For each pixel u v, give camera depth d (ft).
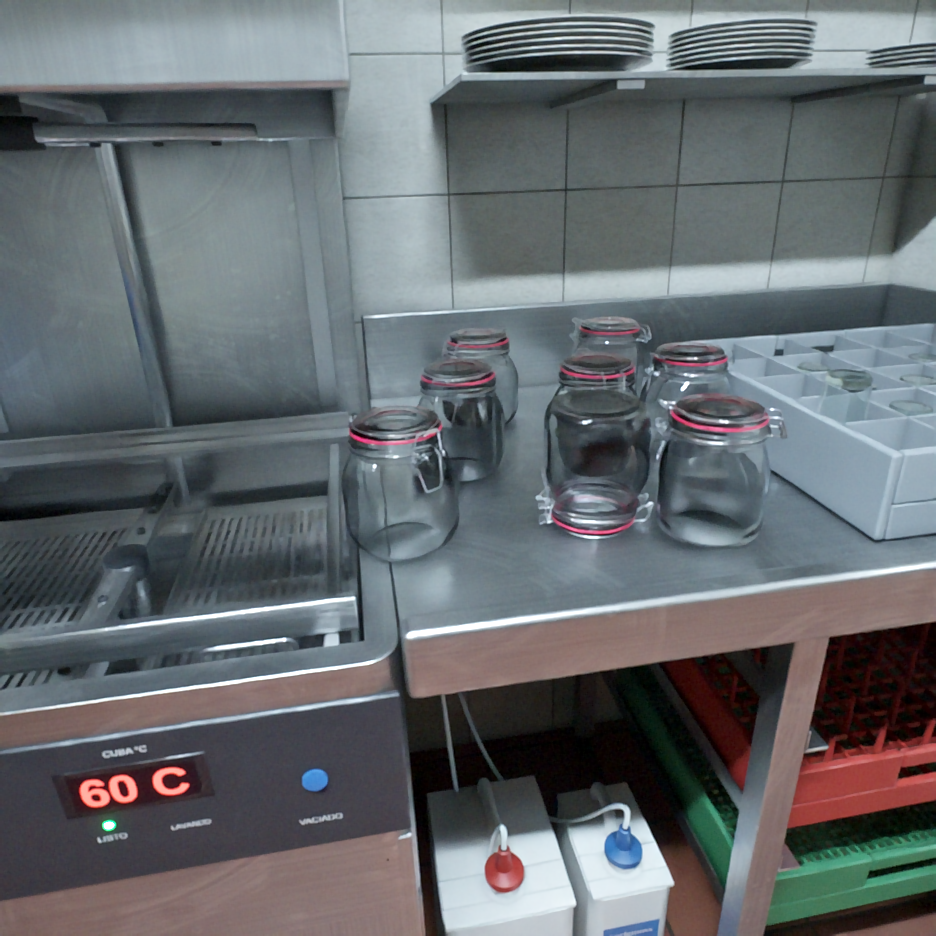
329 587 2.275
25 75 1.224
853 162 4.033
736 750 3.085
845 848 3.512
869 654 3.891
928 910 4.016
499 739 5.321
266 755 1.902
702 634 2.028
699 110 3.768
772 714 2.469
